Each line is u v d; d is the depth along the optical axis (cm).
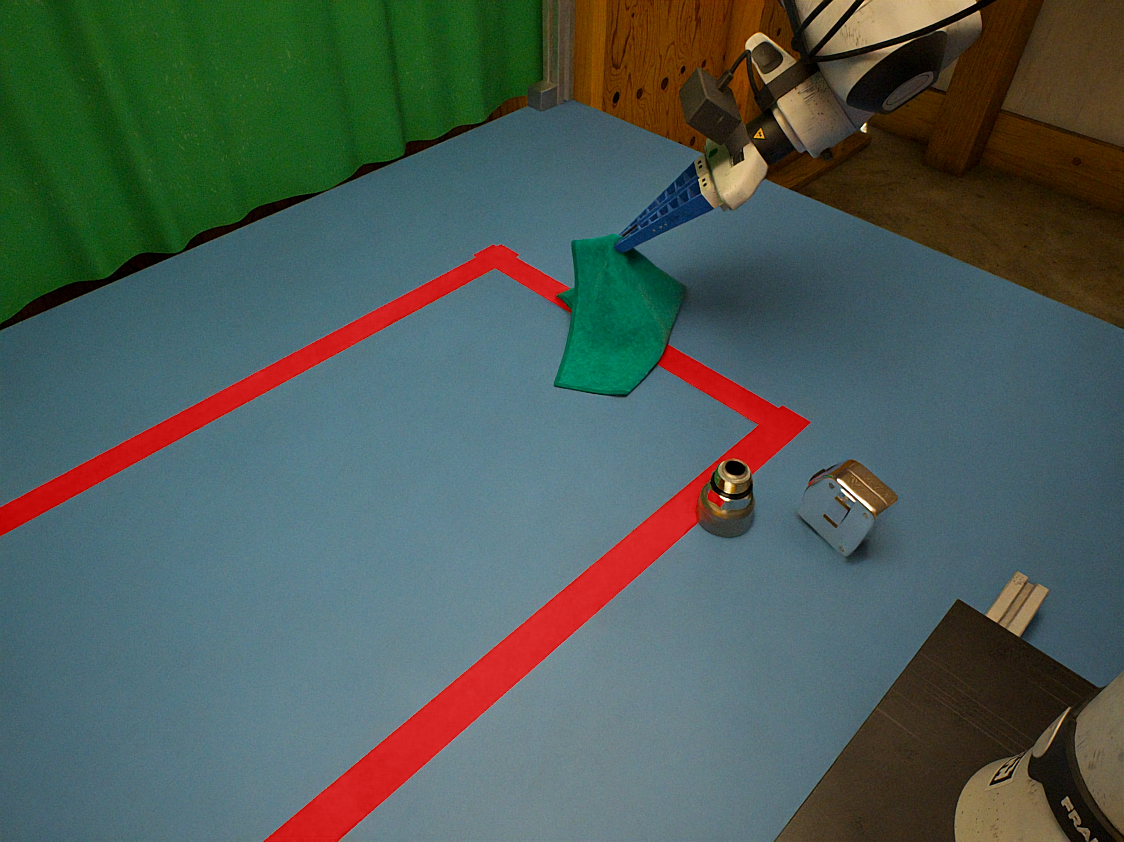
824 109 76.0
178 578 74.0
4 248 98.3
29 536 77.4
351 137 124.0
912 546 76.4
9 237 98.3
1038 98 256.1
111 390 91.8
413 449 85.3
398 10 120.1
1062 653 68.5
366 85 120.7
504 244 112.7
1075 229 247.1
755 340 97.8
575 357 95.3
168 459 84.4
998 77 245.4
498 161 129.6
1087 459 84.1
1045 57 248.1
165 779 61.3
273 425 87.9
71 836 58.4
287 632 70.1
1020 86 257.8
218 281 106.7
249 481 82.2
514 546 76.5
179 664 68.0
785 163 266.2
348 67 118.2
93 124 98.2
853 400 90.4
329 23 111.9
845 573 74.3
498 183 124.6
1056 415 88.7
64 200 98.9
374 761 62.2
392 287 105.6
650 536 77.2
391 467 83.5
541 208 119.4
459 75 132.8
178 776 61.4
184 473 83.0
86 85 94.9
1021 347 96.8
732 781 61.1
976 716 60.8
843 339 98.0
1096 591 72.8
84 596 72.7
